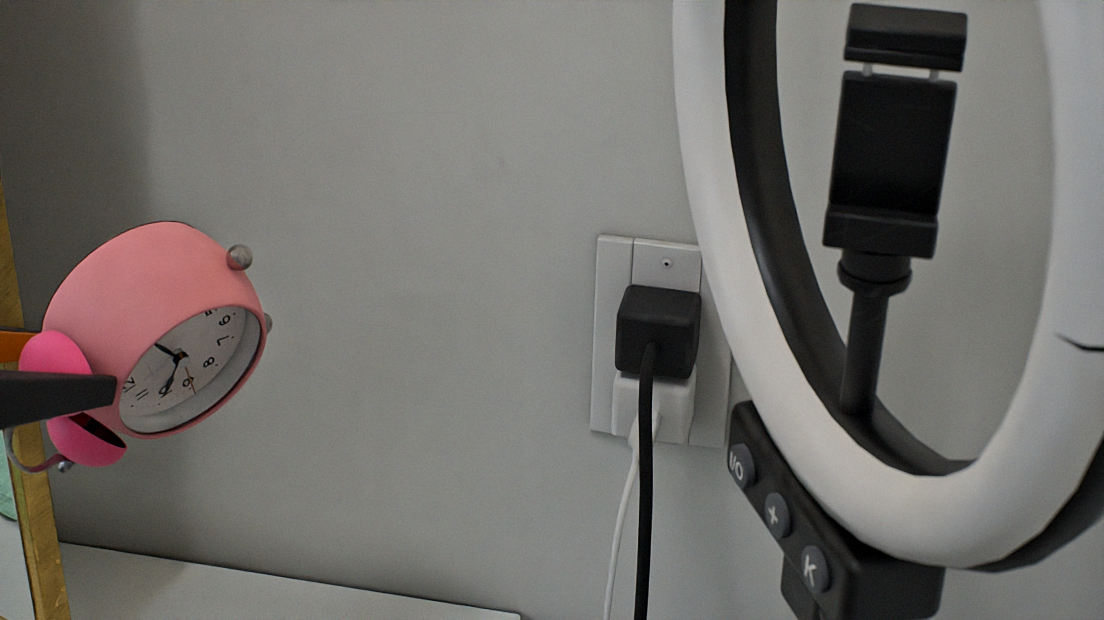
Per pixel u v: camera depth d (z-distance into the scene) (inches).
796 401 23.79
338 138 34.26
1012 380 33.94
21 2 34.16
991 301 33.17
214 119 34.61
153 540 40.68
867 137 21.67
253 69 33.87
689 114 25.43
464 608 39.46
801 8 31.01
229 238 35.97
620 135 32.99
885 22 20.49
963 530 19.38
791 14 31.10
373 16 32.78
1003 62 30.76
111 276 27.56
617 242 33.92
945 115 21.32
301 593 39.76
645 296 33.72
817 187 32.71
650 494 32.94
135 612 39.10
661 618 38.76
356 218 35.10
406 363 36.66
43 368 26.95
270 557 40.21
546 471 37.35
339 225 35.27
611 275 34.32
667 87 32.30
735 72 25.17
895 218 21.59
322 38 33.23
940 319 33.58
